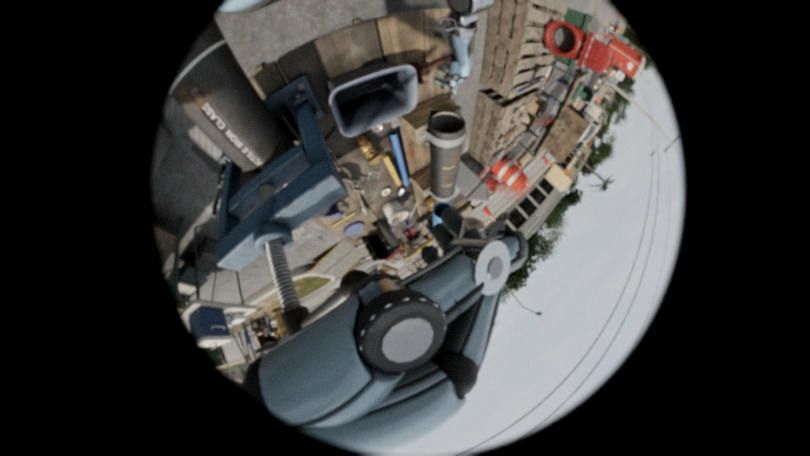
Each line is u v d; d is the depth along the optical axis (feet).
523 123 7.584
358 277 0.332
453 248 0.200
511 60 4.226
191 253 2.692
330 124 1.552
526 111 7.139
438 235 0.469
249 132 0.651
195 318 1.344
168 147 1.133
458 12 0.716
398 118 1.971
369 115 1.368
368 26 1.044
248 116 0.614
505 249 0.178
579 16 2.819
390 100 1.471
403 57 1.448
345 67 1.227
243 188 0.721
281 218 0.617
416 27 1.247
